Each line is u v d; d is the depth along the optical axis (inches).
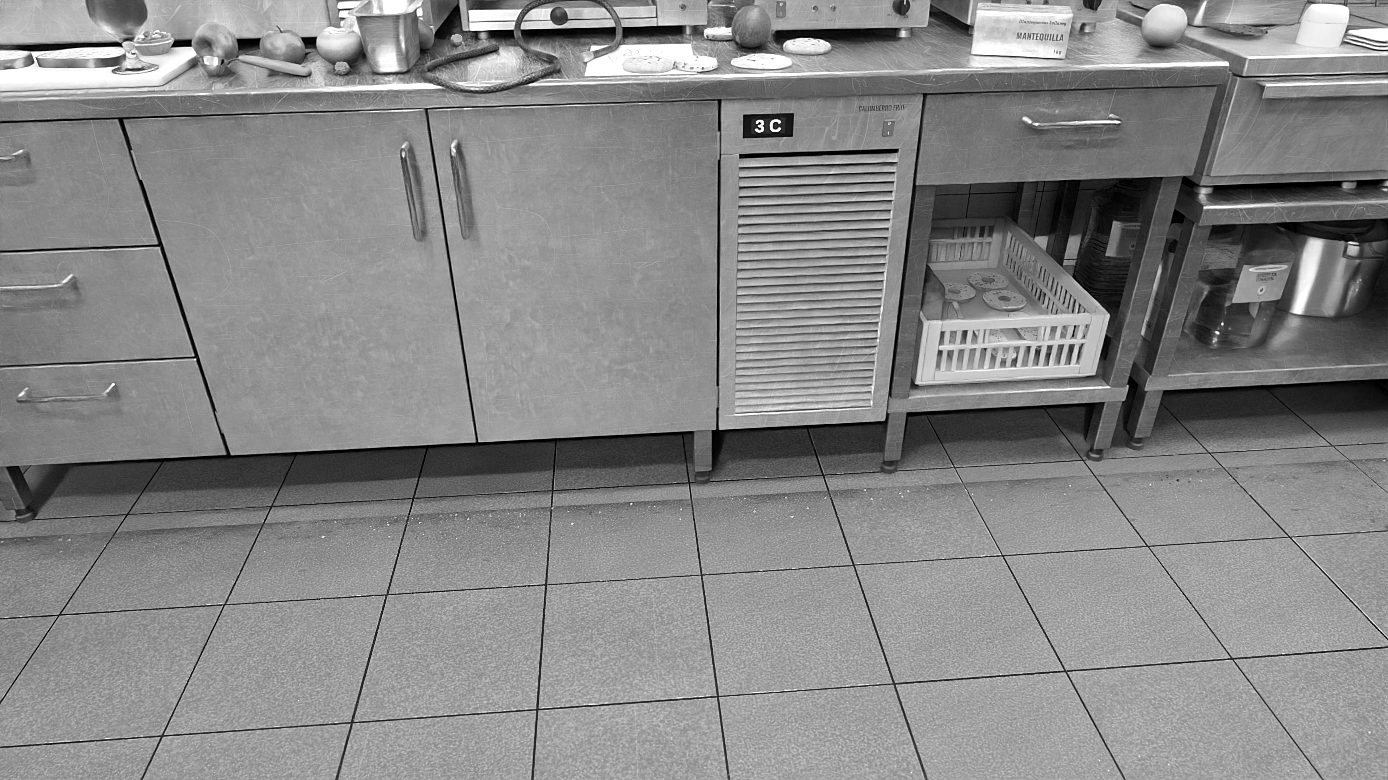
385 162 64.45
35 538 76.38
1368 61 67.32
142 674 64.17
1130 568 72.44
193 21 69.58
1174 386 82.40
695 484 82.03
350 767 57.75
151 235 65.72
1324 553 73.70
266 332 70.27
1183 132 68.13
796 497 80.35
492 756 58.36
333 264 67.94
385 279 68.88
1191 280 76.99
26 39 69.25
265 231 66.26
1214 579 71.32
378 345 71.60
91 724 60.63
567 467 84.33
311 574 72.59
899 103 65.31
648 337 73.18
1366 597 69.53
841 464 84.40
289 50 64.46
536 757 58.27
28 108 60.26
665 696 62.24
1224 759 57.71
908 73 63.86
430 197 65.99
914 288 73.70
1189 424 89.45
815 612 68.72
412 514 78.80
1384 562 72.76
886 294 72.97
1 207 63.84
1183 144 68.60
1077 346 79.25
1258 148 70.80
